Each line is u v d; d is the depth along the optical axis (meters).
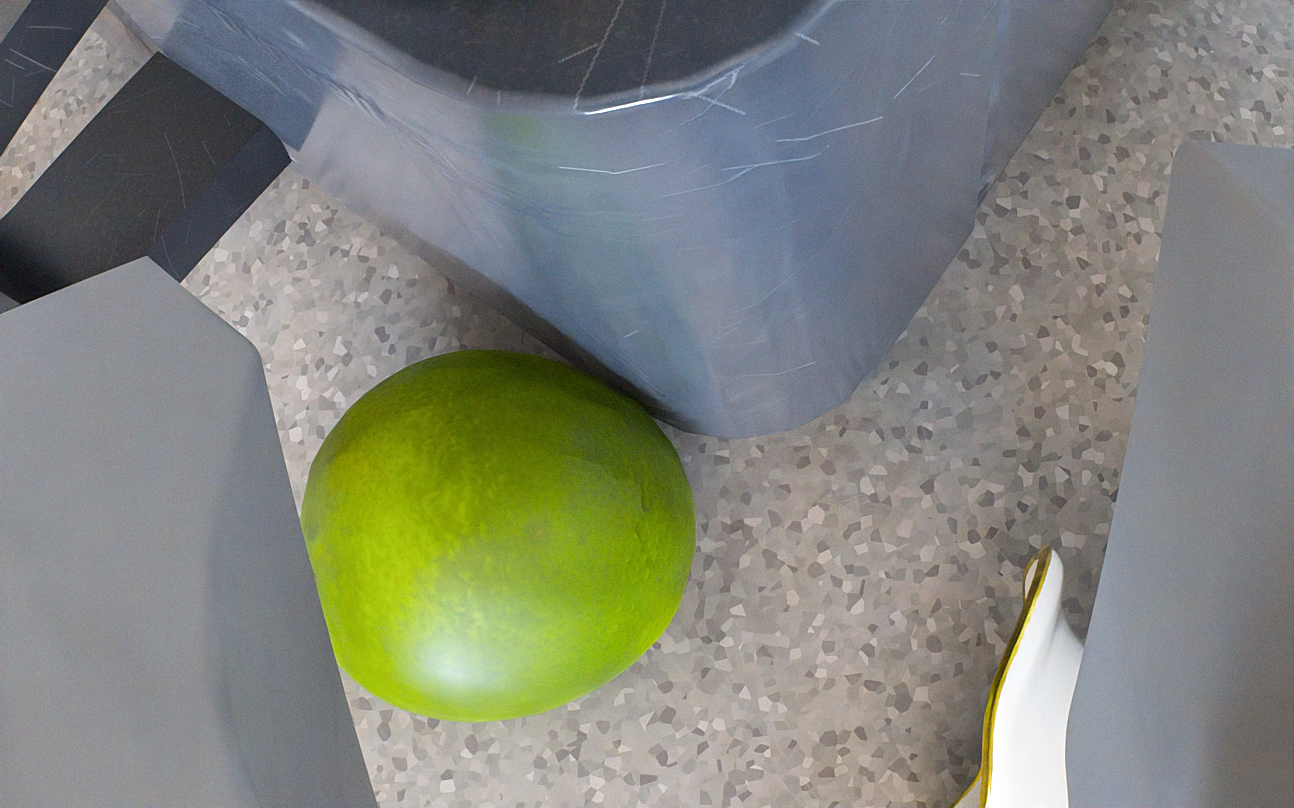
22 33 0.191
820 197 0.174
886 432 0.293
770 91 0.142
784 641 0.286
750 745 0.281
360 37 0.145
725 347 0.214
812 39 0.138
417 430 0.236
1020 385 0.290
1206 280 0.081
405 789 0.292
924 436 0.291
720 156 0.150
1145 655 0.094
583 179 0.154
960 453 0.289
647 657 0.290
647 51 0.137
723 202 0.162
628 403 0.256
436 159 0.176
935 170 0.213
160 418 0.053
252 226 0.334
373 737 0.296
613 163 0.148
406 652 0.233
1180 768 0.084
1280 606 0.071
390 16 0.144
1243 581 0.074
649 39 0.137
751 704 0.284
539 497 0.231
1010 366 0.291
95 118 0.266
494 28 0.141
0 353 0.066
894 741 0.276
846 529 0.289
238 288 0.330
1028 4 0.212
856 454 0.293
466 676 0.235
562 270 0.193
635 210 0.161
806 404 0.256
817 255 0.191
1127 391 0.285
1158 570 0.092
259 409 0.056
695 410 0.252
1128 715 0.098
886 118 0.173
